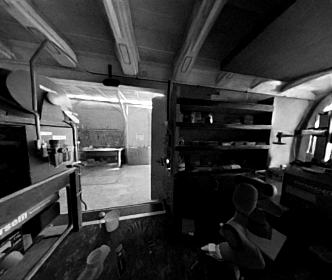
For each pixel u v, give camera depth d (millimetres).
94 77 787
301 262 577
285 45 498
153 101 1065
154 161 1250
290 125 1400
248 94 1095
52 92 547
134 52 667
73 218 728
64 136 614
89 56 717
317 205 739
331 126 1042
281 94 1180
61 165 594
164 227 785
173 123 810
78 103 3212
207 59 763
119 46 594
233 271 427
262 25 434
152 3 443
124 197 1732
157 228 776
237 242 456
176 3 442
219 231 713
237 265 431
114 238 478
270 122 1003
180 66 754
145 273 524
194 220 852
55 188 597
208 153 1177
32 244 591
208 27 492
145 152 3490
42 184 490
